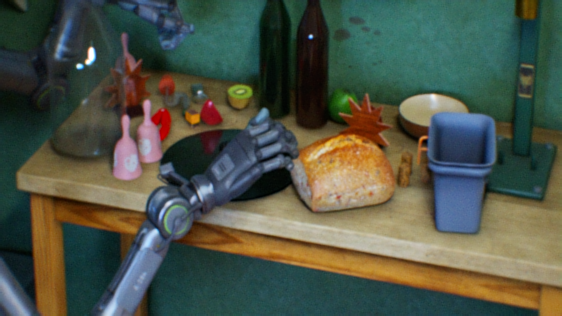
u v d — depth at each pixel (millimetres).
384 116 3350
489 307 3506
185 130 3279
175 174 2832
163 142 3227
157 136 3144
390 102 3403
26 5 3605
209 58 3507
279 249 3005
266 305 3696
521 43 3074
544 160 3144
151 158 3143
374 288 3584
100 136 3249
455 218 2887
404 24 3327
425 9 3299
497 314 3506
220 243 3043
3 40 3665
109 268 3803
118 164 3078
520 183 3055
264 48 3454
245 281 3690
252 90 3462
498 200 3019
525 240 2882
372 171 2956
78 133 3260
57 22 3319
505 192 3035
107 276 3814
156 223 2734
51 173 3099
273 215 2956
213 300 3739
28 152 3757
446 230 2900
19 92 3353
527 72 3091
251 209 2976
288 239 2990
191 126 3289
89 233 3785
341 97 3263
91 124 3299
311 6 3381
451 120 3007
